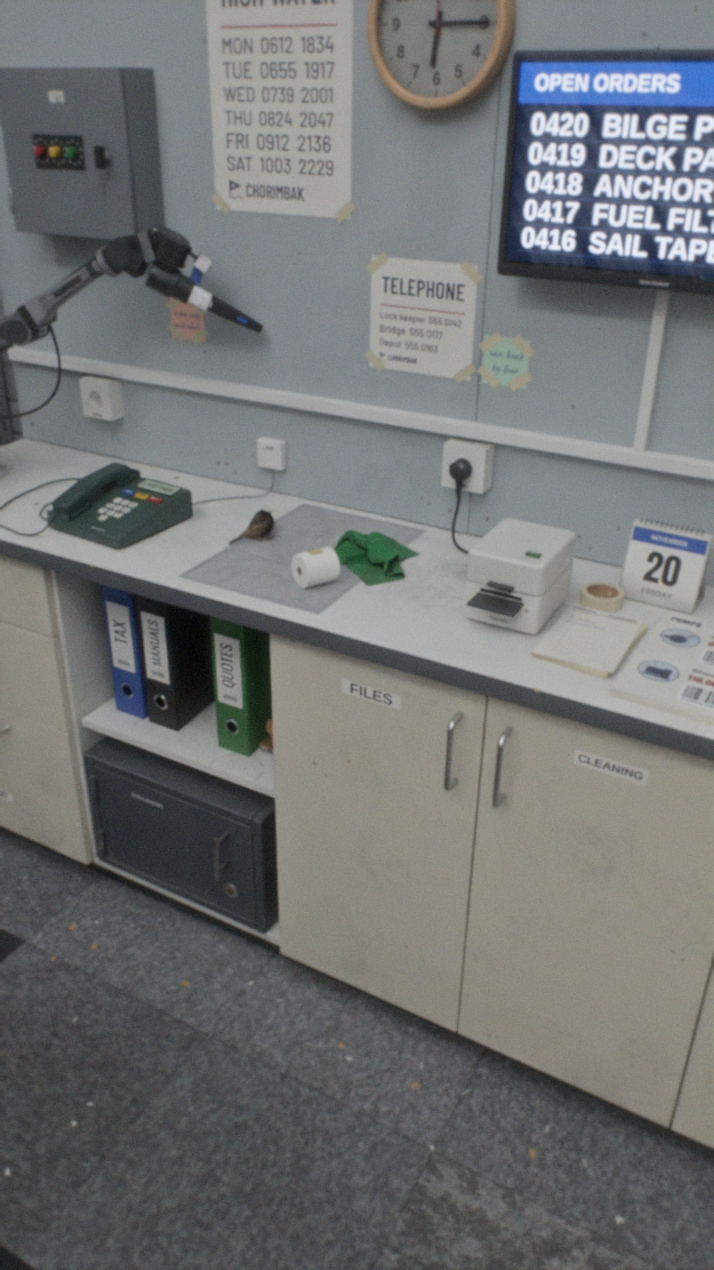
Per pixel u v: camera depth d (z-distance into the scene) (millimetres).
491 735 1541
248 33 1741
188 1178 1712
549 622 1622
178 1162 1738
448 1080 1890
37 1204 1668
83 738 2125
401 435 1925
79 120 1872
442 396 1848
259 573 1773
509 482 1854
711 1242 1626
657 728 1367
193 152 1893
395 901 1806
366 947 1900
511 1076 1899
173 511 1945
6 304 2296
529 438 1771
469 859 1672
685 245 1460
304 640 1622
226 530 1949
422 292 1781
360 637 1569
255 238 1904
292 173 1810
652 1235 1635
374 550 1793
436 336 1803
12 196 2027
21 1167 1726
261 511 1921
